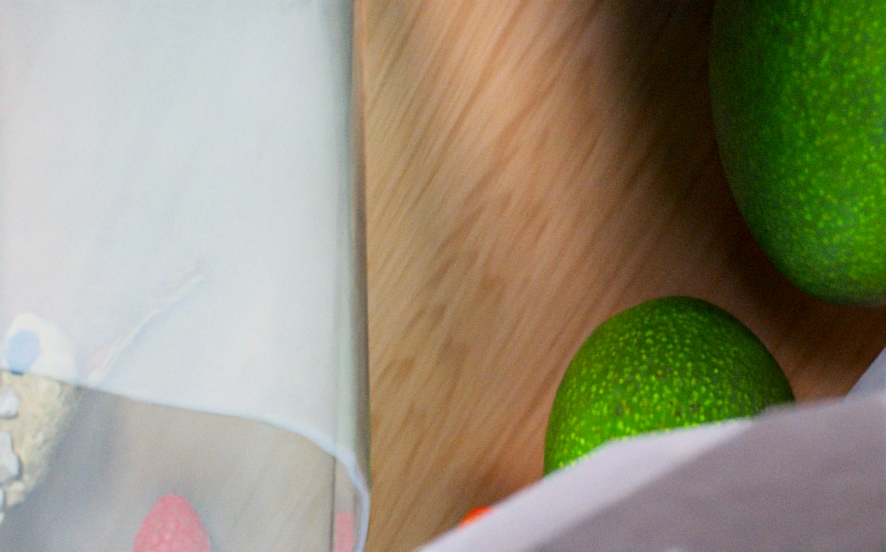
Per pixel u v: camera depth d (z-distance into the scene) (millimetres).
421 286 547
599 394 489
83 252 545
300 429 582
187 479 597
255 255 543
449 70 503
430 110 510
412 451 586
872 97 410
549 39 495
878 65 408
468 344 559
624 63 499
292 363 567
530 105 508
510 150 517
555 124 511
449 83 505
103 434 588
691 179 520
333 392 573
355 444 585
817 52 409
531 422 576
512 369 564
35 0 496
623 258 537
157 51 504
